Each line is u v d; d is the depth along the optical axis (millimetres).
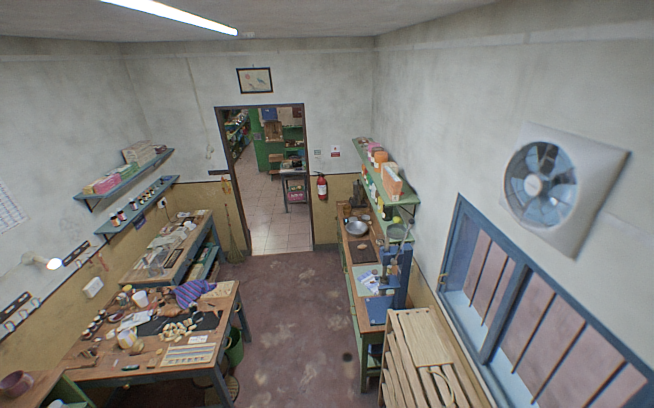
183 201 3360
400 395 1575
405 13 1166
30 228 1645
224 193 3286
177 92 2757
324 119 3023
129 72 2633
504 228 982
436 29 1395
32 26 1227
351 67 2789
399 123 2086
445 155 1387
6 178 1535
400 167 2133
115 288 2286
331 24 1515
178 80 2705
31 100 1701
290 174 4526
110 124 2353
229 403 1995
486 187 1070
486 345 1157
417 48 1619
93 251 2090
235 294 2234
